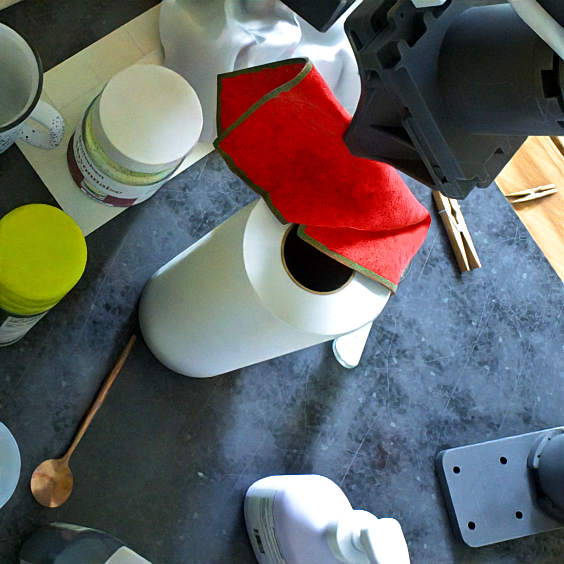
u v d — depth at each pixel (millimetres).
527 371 809
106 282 774
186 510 735
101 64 824
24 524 715
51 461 727
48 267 563
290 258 643
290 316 552
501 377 804
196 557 727
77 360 753
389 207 564
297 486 672
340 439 769
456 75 433
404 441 776
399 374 791
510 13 422
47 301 569
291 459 758
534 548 769
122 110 693
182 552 727
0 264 559
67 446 735
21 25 823
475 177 460
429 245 826
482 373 802
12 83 794
